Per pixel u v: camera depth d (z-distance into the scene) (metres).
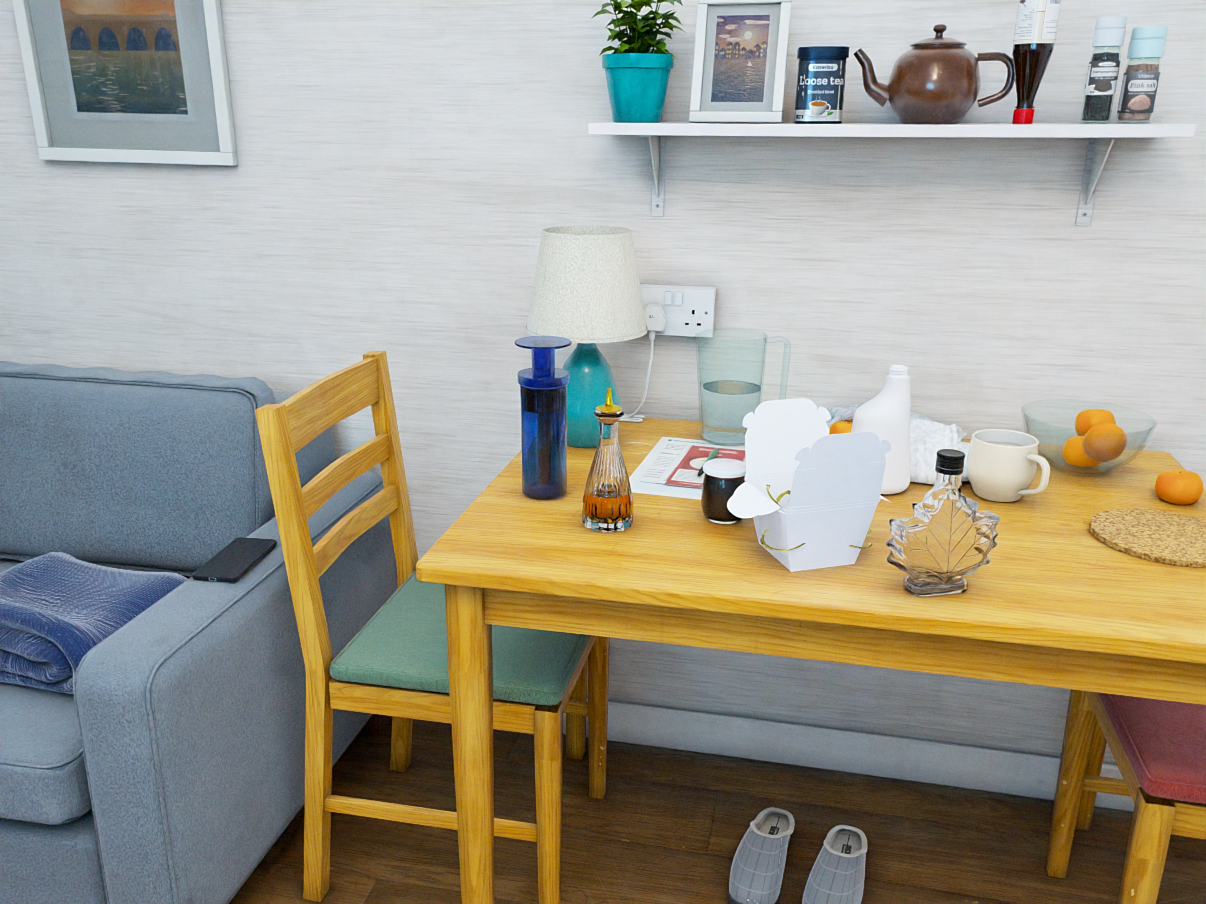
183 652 1.470
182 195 2.095
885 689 2.108
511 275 2.003
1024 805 2.080
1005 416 1.891
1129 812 2.065
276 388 2.187
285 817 1.782
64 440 1.972
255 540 1.762
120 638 1.458
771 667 2.147
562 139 1.903
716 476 1.469
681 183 1.883
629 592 1.301
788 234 1.871
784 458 1.423
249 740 1.639
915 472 1.649
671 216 1.905
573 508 1.551
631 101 1.721
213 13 1.947
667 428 1.944
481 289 2.025
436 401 2.119
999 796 2.105
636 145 1.879
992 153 1.762
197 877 1.535
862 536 1.352
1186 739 1.477
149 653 1.428
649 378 2.009
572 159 1.910
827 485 1.294
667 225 1.911
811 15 1.754
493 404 2.095
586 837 1.973
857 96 1.778
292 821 2.015
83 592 1.725
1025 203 1.775
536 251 1.978
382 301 2.076
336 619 1.922
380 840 1.963
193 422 1.911
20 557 2.065
